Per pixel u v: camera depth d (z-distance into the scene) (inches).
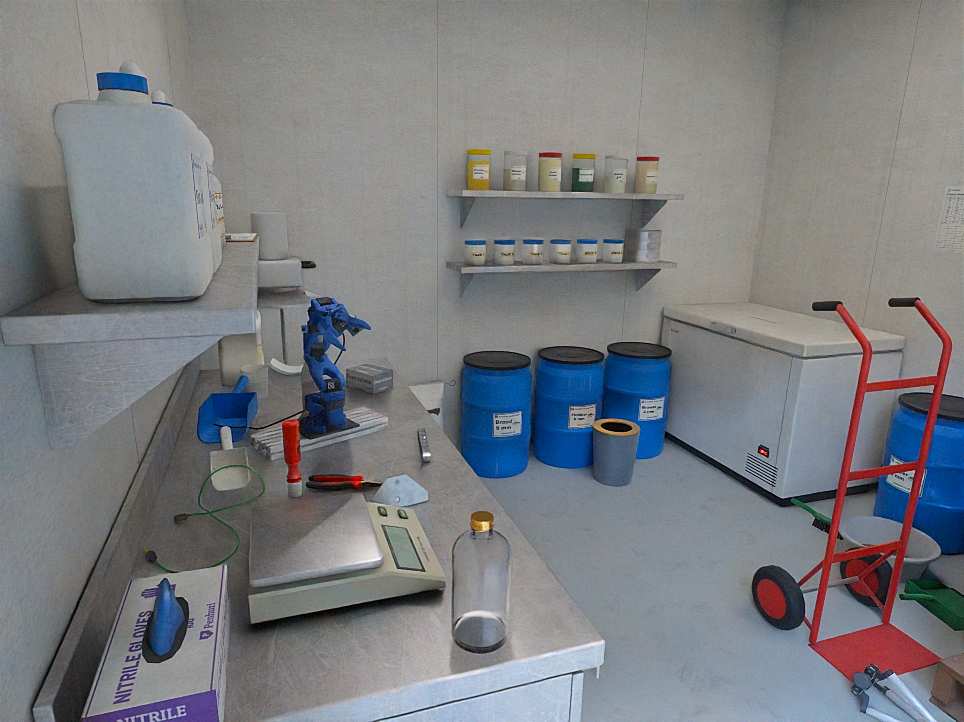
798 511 120.61
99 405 28.74
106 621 32.53
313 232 123.23
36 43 30.81
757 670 79.45
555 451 137.47
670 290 153.37
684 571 100.48
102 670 26.57
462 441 135.86
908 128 119.13
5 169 25.94
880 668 79.78
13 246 26.20
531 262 130.30
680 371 147.64
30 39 30.00
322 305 55.46
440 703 30.60
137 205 26.59
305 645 32.42
